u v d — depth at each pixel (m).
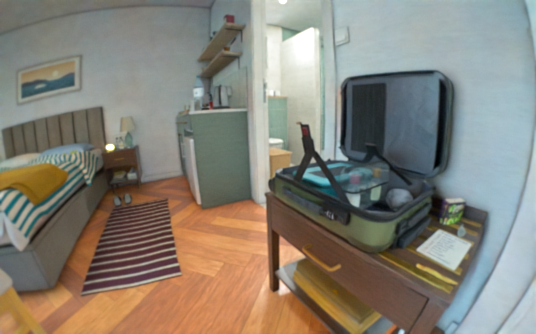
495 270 0.335
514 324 0.239
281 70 3.330
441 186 0.587
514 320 0.241
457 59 0.444
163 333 0.649
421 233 0.463
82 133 2.024
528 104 0.281
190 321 0.733
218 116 1.742
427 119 0.520
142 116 2.486
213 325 0.725
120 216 1.645
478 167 0.460
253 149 1.852
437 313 0.262
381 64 0.704
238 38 1.812
